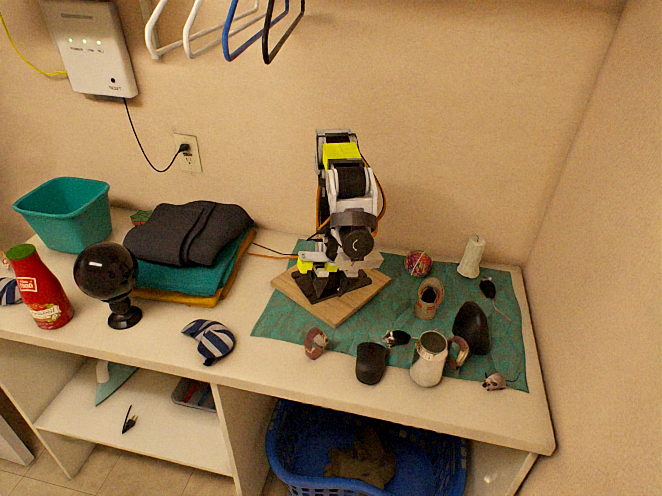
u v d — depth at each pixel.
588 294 0.796
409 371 0.937
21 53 1.191
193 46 1.070
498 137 1.034
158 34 1.072
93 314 1.056
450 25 0.919
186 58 1.093
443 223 1.208
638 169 0.688
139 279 1.087
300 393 0.894
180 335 1.007
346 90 1.049
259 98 1.112
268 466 1.641
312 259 0.827
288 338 1.002
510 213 1.144
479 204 1.149
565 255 0.936
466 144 1.061
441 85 0.994
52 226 1.158
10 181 1.496
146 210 1.433
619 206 0.730
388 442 1.745
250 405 1.291
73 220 1.142
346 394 0.889
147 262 1.138
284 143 1.172
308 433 1.758
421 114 1.043
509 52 0.924
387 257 1.250
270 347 0.983
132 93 1.147
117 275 0.911
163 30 1.064
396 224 1.245
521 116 0.995
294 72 1.052
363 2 0.930
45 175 1.442
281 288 1.115
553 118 0.982
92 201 1.174
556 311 0.939
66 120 1.290
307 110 1.102
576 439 0.757
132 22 1.069
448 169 1.110
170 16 1.040
